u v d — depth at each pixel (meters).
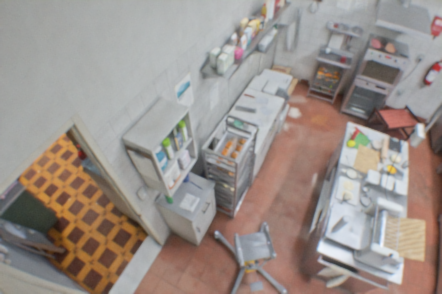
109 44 1.247
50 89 1.031
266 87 3.730
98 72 1.250
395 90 4.201
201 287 2.675
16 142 0.958
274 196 3.403
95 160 1.510
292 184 3.523
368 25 3.673
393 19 2.930
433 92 3.857
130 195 1.942
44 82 0.992
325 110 4.520
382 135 2.962
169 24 1.637
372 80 3.665
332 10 3.781
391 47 3.400
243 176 2.862
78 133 1.310
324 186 3.365
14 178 0.996
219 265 2.831
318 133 4.152
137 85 1.571
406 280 2.624
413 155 3.830
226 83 3.027
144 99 1.687
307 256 2.532
